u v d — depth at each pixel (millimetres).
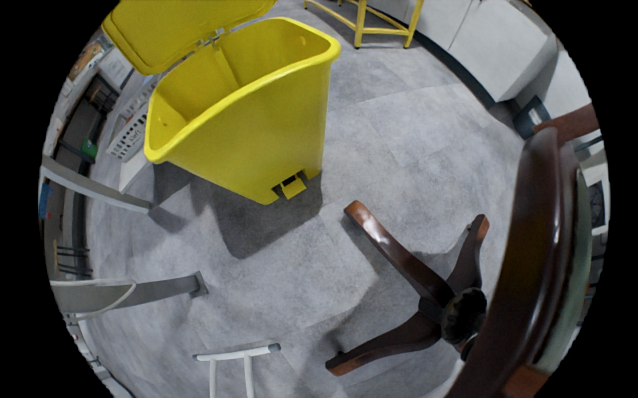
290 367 387
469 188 510
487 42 315
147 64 124
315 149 366
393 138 554
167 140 178
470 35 372
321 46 180
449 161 535
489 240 463
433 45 678
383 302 438
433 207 498
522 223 53
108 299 107
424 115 582
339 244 480
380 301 439
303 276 461
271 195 456
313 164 436
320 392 356
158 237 485
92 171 625
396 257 336
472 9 222
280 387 361
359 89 611
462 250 372
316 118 264
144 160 365
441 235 477
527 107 433
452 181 517
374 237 370
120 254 460
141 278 441
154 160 128
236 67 262
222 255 474
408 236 480
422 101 601
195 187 527
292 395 351
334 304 441
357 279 456
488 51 350
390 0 582
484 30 273
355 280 456
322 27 778
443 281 255
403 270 319
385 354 282
